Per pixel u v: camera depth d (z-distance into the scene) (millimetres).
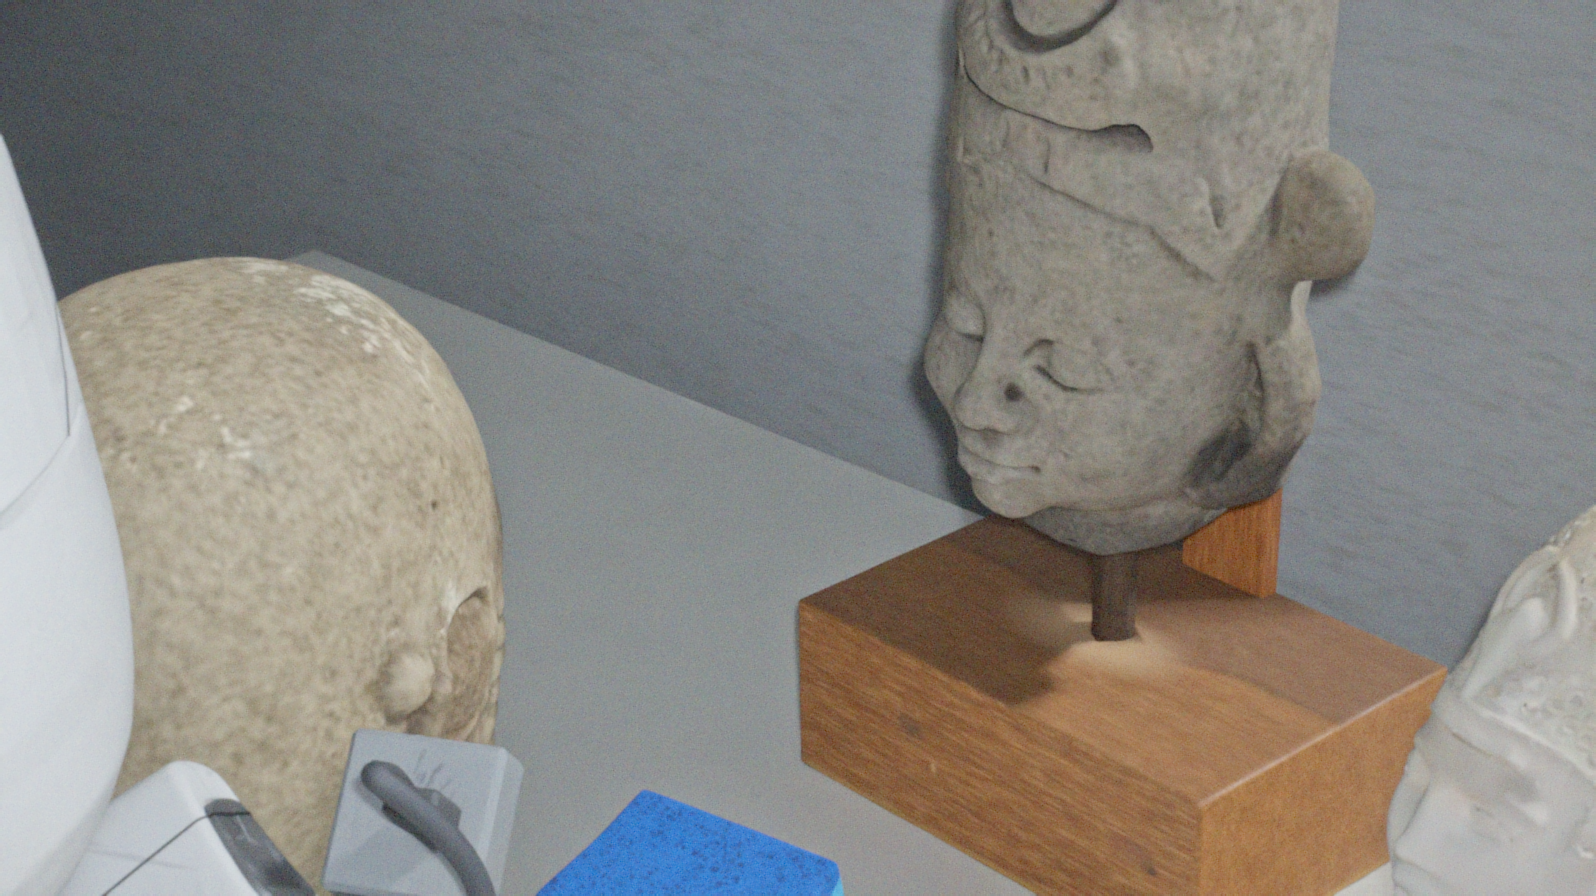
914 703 1108
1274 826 1043
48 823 405
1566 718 873
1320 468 1318
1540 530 1249
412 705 944
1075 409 1015
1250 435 1030
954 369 1050
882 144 1438
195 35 1804
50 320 402
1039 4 958
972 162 1012
